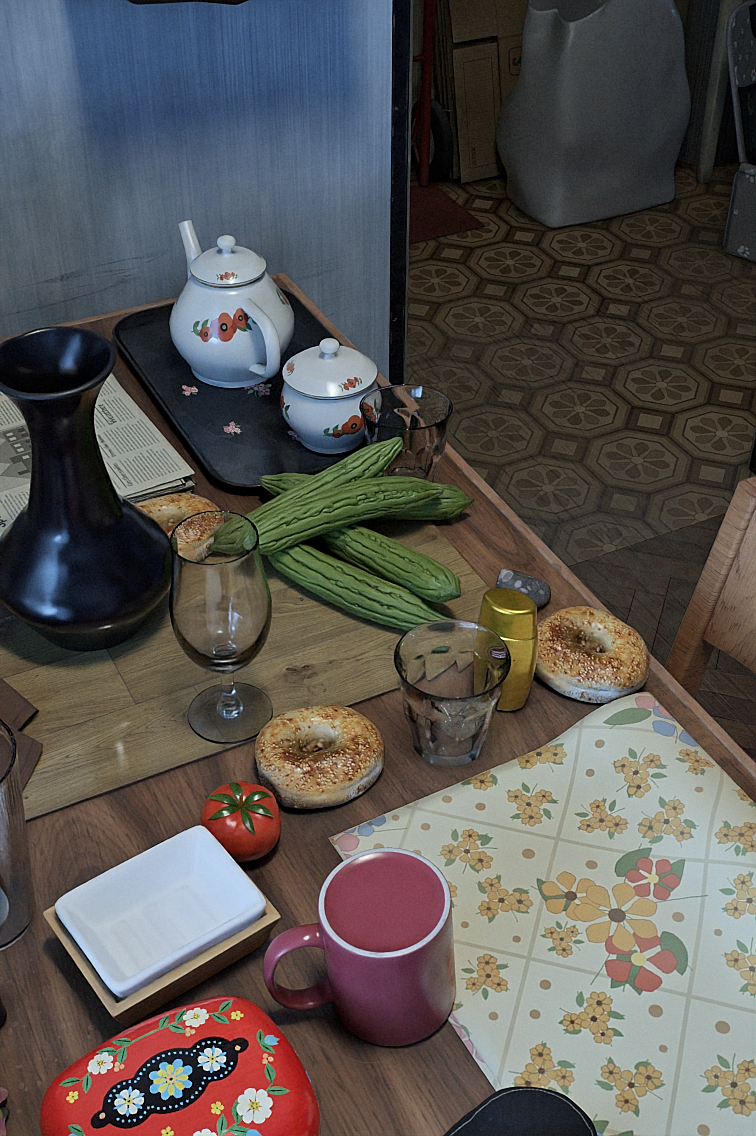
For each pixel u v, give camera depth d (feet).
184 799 3.423
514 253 10.956
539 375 9.577
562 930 3.119
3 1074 2.857
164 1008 2.976
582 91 10.641
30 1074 2.857
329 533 4.085
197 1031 2.688
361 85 5.318
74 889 3.011
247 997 2.998
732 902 3.138
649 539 8.196
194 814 3.386
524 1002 2.978
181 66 4.951
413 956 2.710
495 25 11.430
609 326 10.093
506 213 11.499
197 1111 2.555
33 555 3.609
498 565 4.120
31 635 3.861
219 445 4.571
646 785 3.379
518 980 3.020
